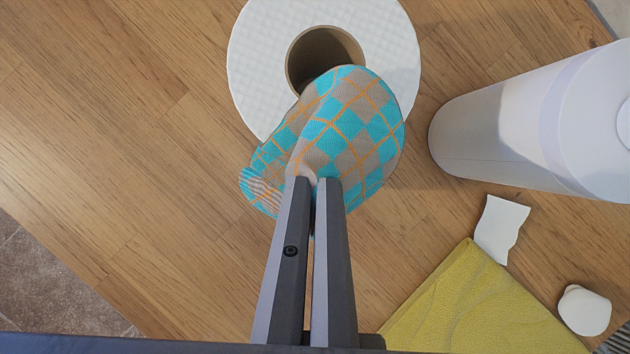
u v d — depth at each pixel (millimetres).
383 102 116
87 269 243
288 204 80
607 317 245
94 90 230
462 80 244
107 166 236
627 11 238
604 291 270
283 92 144
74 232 240
